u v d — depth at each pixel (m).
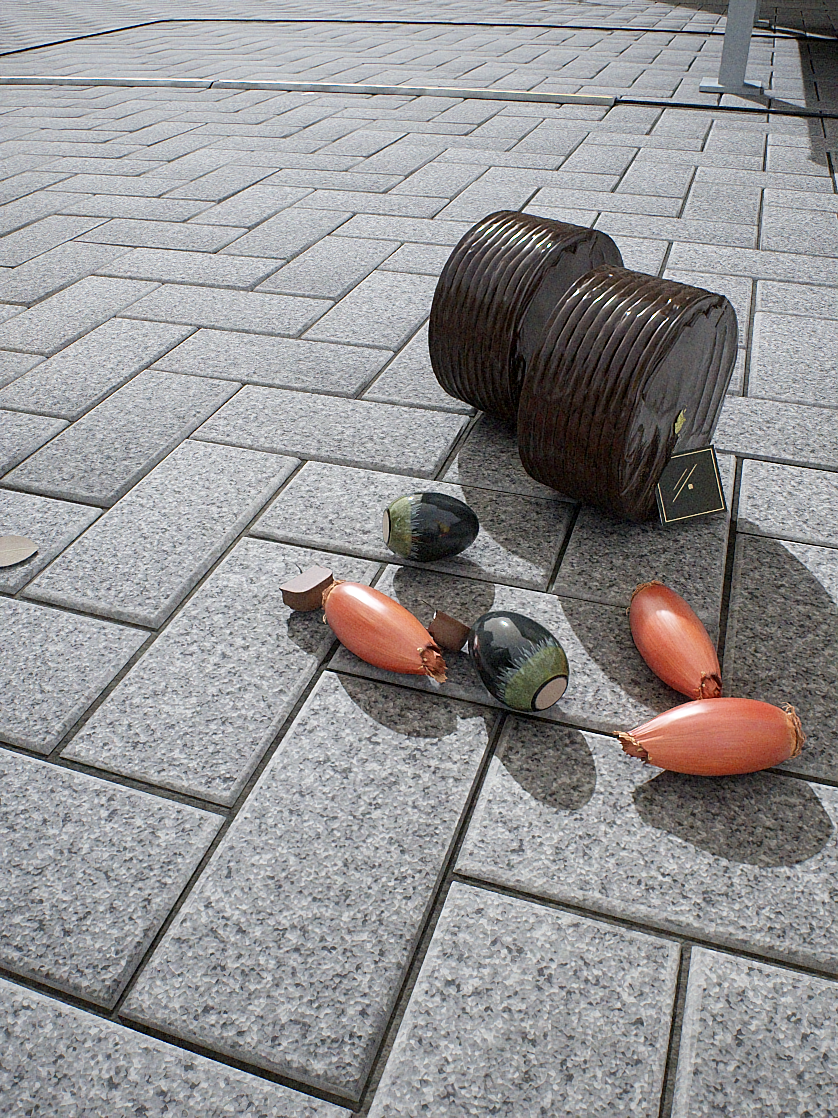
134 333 0.940
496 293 0.663
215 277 1.071
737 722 0.438
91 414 0.790
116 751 0.480
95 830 0.437
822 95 2.096
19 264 1.137
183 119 1.888
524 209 1.294
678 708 0.452
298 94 2.112
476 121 1.813
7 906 0.403
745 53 2.075
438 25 3.324
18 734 0.489
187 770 0.469
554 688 0.477
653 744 0.445
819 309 0.979
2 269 1.117
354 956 0.382
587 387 0.560
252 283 1.055
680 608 0.506
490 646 0.481
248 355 0.889
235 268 1.096
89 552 0.623
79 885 0.412
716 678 0.484
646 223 1.232
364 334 0.928
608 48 2.760
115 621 0.572
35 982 0.379
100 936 0.391
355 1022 0.359
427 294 1.020
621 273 0.592
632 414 0.544
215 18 3.712
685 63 2.504
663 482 0.627
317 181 1.434
